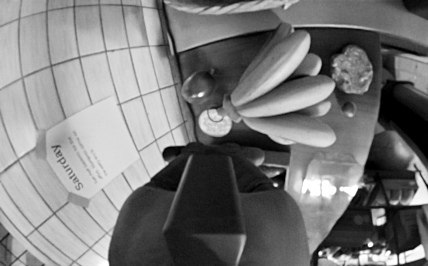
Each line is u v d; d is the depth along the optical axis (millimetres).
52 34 109
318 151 232
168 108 340
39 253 79
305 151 246
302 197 290
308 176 262
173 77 344
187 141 405
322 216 278
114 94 227
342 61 145
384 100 471
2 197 54
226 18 211
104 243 197
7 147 74
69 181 161
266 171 262
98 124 205
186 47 277
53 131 141
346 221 498
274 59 122
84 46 162
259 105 153
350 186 213
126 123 253
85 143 187
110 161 226
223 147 124
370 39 106
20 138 94
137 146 276
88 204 184
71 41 141
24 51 77
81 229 165
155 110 309
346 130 188
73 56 151
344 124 187
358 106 161
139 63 261
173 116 355
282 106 140
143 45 260
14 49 61
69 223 149
